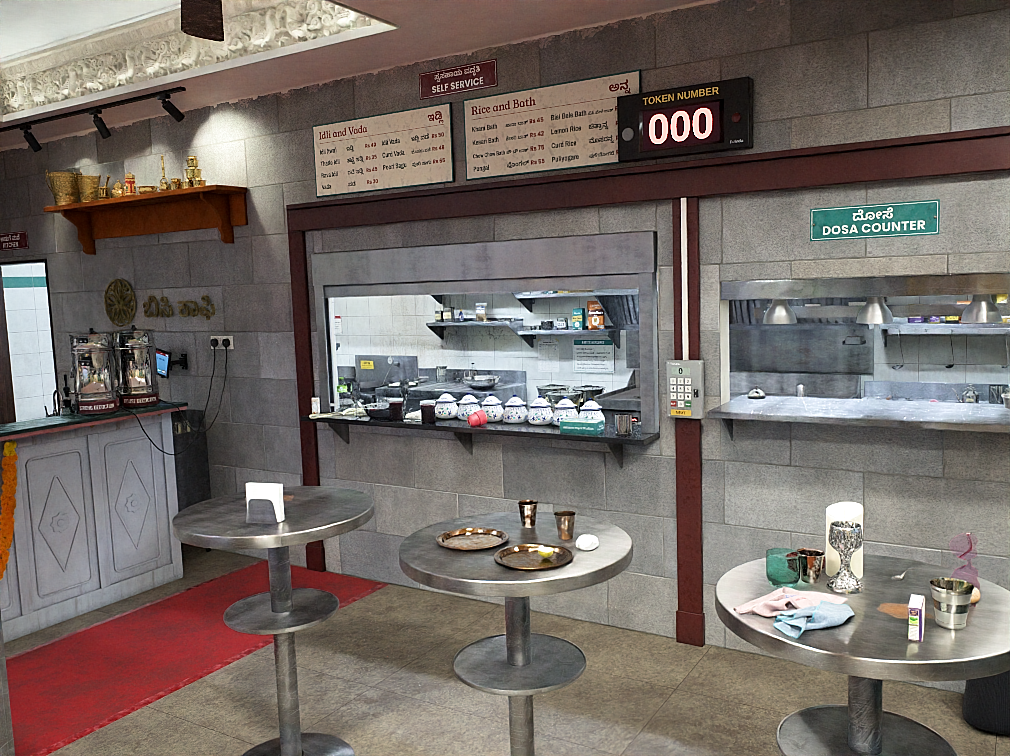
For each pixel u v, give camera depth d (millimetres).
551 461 4497
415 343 8514
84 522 4862
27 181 6693
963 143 3319
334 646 4290
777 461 3879
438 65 4595
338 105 4984
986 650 1735
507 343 7955
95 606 4917
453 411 4813
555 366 7707
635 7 3883
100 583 4945
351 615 4691
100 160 6191
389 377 8702
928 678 1697
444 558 2447
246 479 5747
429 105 4652
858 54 3524
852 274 3627
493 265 4517
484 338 8081
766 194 3776
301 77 4934
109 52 5249
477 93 4488
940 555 3569
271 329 5469
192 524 2907
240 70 4732
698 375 3955
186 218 5744
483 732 3414
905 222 3497
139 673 4052
